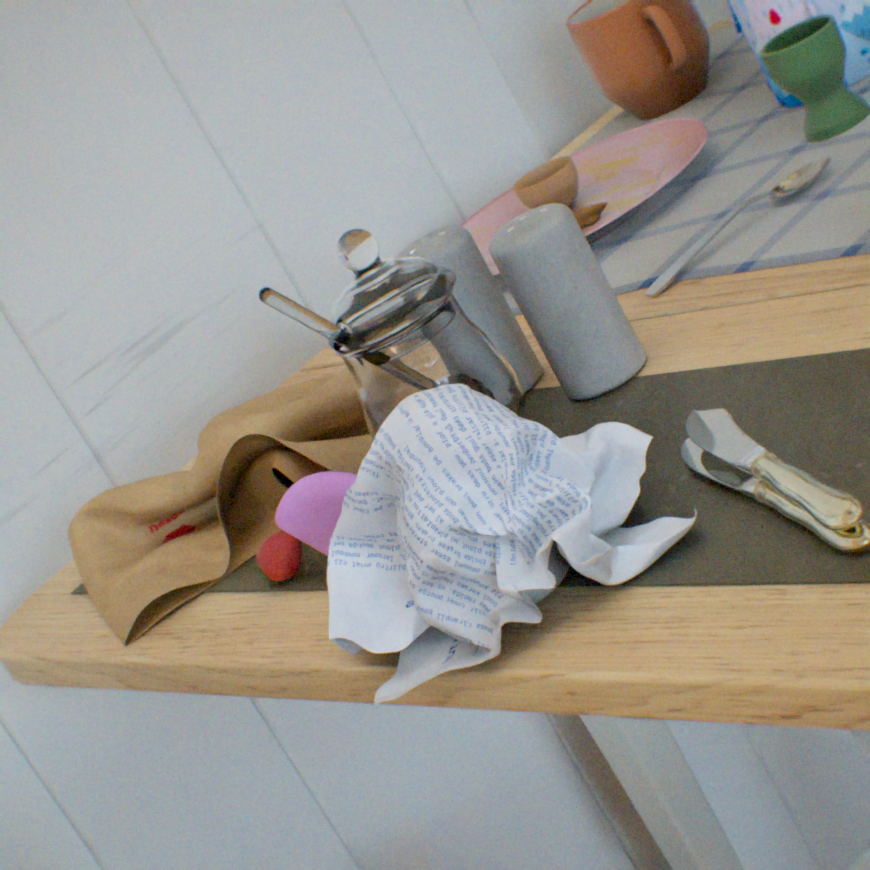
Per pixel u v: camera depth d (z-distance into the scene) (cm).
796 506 83.8
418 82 157.0
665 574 86.5
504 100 162.2
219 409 144.3
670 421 100.4
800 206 118.0
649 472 96.4
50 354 136.6
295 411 117.3
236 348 145.5
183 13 144.5
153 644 109.6
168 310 142.3
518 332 114.0
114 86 140.8
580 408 107.9
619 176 139.8
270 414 117.2
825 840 179.7
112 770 137.5
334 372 135.7
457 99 159.3
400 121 155.7
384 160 154.6
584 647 84.8
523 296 106.6
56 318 137.0
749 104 141.6
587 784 163.4
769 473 85.6
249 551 113.9
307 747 147.1
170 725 140.4
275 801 145.2
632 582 87.3
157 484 119.1
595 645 84.4
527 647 87.4
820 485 82.0
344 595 91.1
